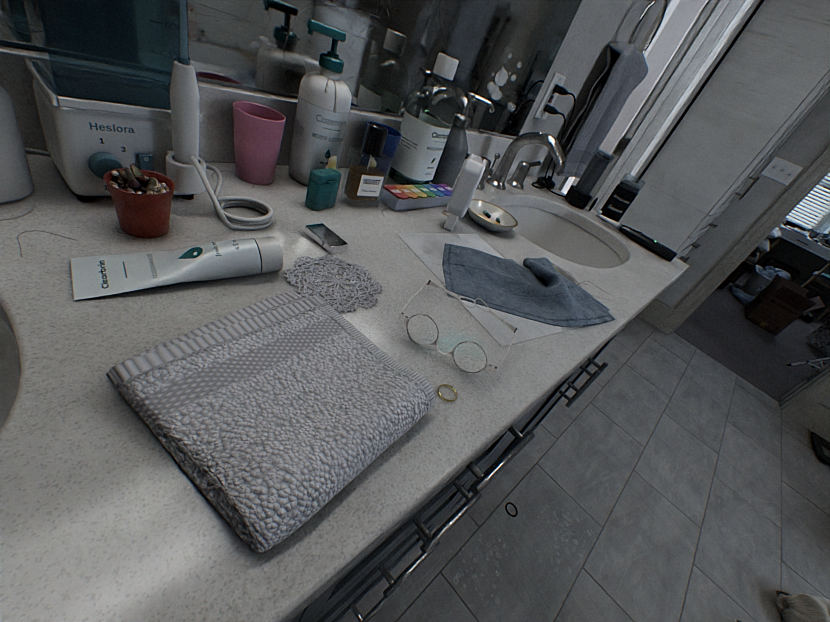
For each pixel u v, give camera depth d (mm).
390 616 967
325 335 324
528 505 1353
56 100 327
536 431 1652
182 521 209
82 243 344
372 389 293
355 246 507
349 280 441
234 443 229
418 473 280
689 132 2033
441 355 393
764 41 1773
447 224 649
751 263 4212
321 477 227
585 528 1360
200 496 221
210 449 224
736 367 2903
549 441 1632
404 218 634
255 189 535
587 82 1169
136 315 303
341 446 244
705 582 1356
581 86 1160
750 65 1822
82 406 237
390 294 447
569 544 1290
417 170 724
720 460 1936
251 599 194
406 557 1087
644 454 1775
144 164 395
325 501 229
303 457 228
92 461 216
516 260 658
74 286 302
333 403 276
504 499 1341
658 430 1955
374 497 255
